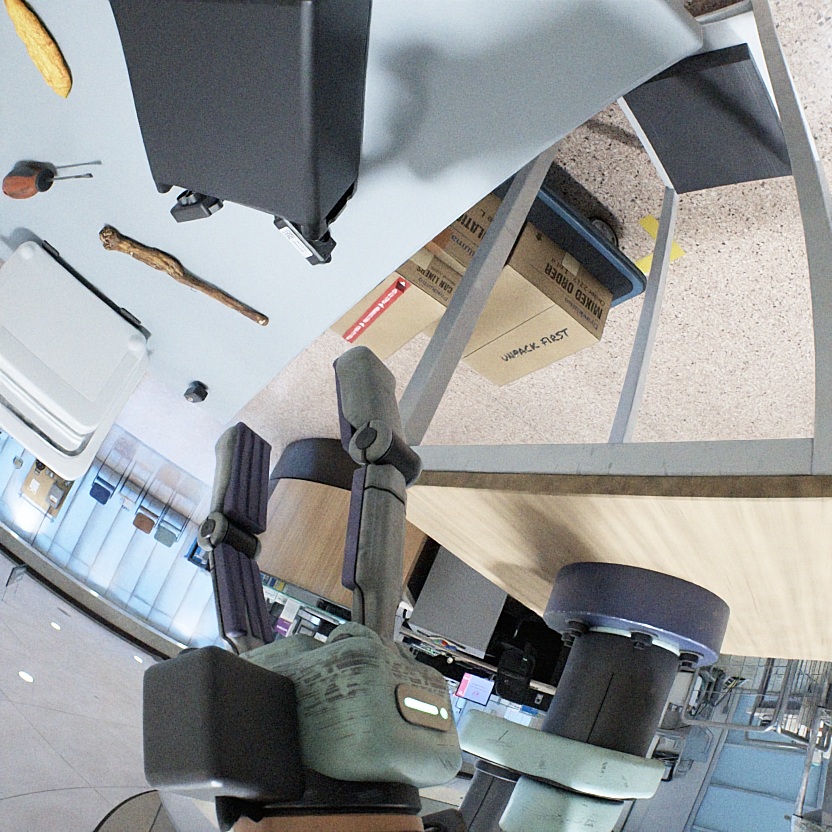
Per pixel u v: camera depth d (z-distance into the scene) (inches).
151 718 3.09
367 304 50.05
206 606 486.40
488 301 54.46
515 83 6.56
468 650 131.76
